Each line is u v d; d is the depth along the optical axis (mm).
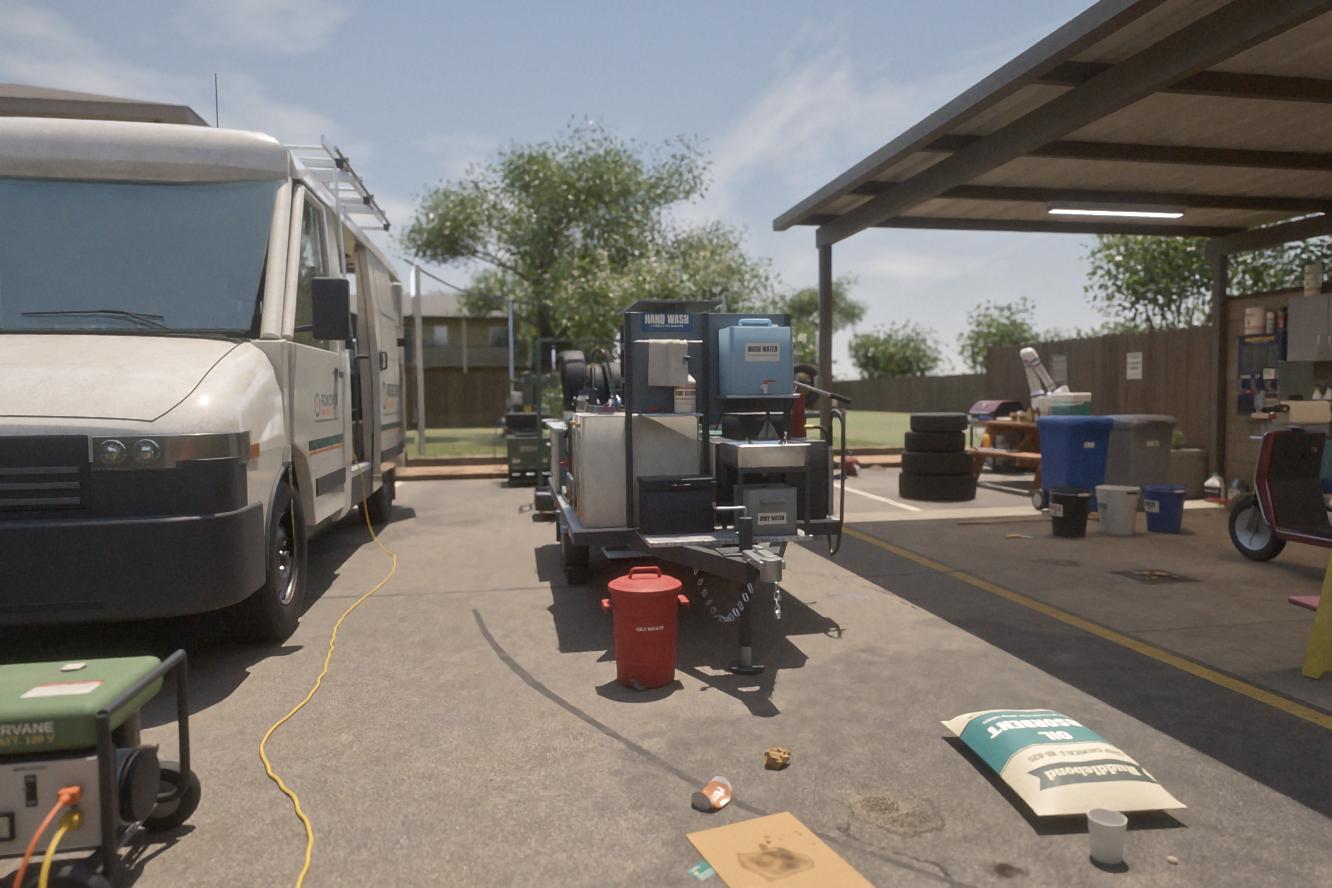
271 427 3713
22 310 4966
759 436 4144
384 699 3140
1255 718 2875
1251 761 2543
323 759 2623
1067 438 7529
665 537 3674
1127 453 7710
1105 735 2746
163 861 2053
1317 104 4815
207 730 2862
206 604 3091
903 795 2351
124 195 5040
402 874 1986
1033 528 6902
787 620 4177
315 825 2218
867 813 2250
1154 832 2141
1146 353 9570
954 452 8724
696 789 2399
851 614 4278
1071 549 5971
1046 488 7865
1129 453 7686
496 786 2430
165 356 3475
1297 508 5210
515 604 4554
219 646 3834
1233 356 8419
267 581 3638
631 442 3920
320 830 2192
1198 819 2203
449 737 2783
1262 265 12712
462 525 7373
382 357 6820
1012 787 2291
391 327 7550
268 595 3652
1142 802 2176
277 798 2370
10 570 2908
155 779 2041
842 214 7649
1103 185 6666
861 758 2591
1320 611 3291
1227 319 8481
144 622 4262
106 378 3224
